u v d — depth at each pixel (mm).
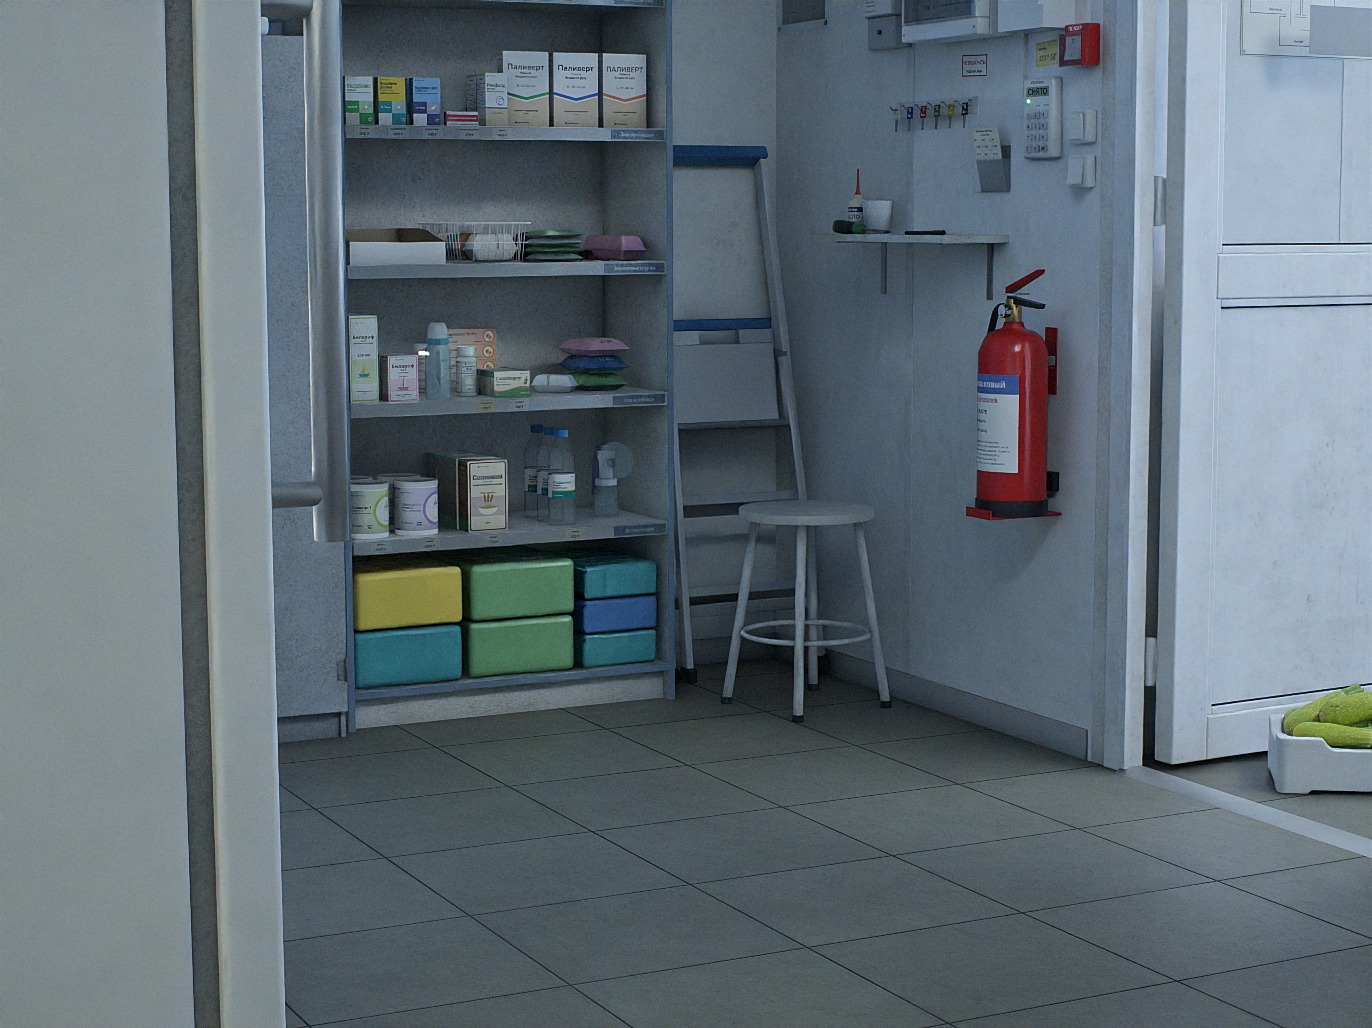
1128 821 4480
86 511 1409
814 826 4455
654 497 5638
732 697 5655
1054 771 4887
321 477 1494
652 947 3719
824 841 4348
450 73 5590
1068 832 4402
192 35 1419
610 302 5792
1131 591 4825
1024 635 5167
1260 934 3767
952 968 3608
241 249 1434
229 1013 1483
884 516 5654
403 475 5468
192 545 1452
